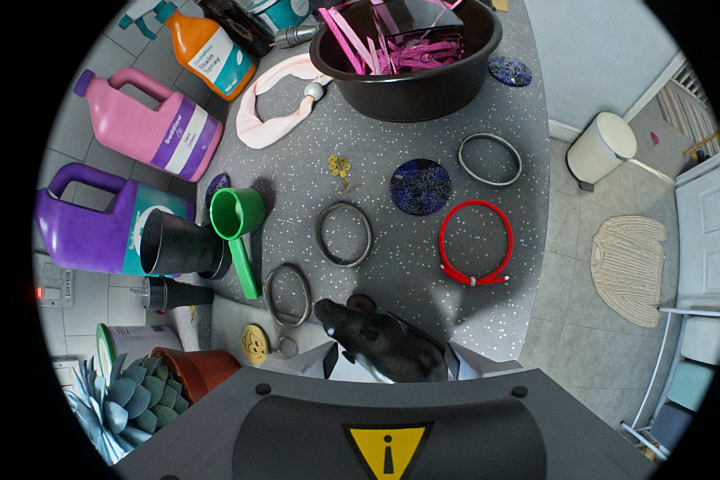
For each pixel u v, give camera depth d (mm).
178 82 261
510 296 176
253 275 221
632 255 818
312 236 225
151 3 83
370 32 232
